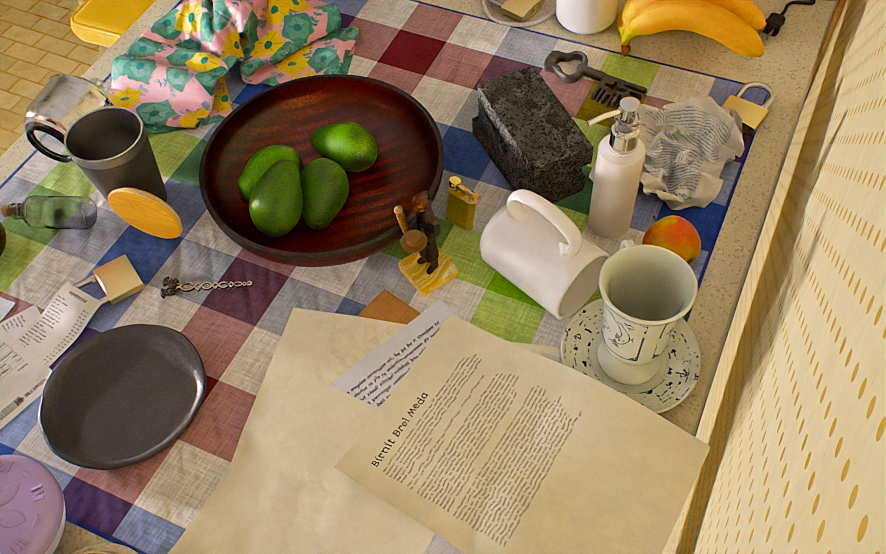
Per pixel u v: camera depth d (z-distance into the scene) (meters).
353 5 1.238
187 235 1.011
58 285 0.979
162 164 1.078
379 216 0.993
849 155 0.657
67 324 0.942
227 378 0.899
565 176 0.966
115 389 0.890
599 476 0.813
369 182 1.029
